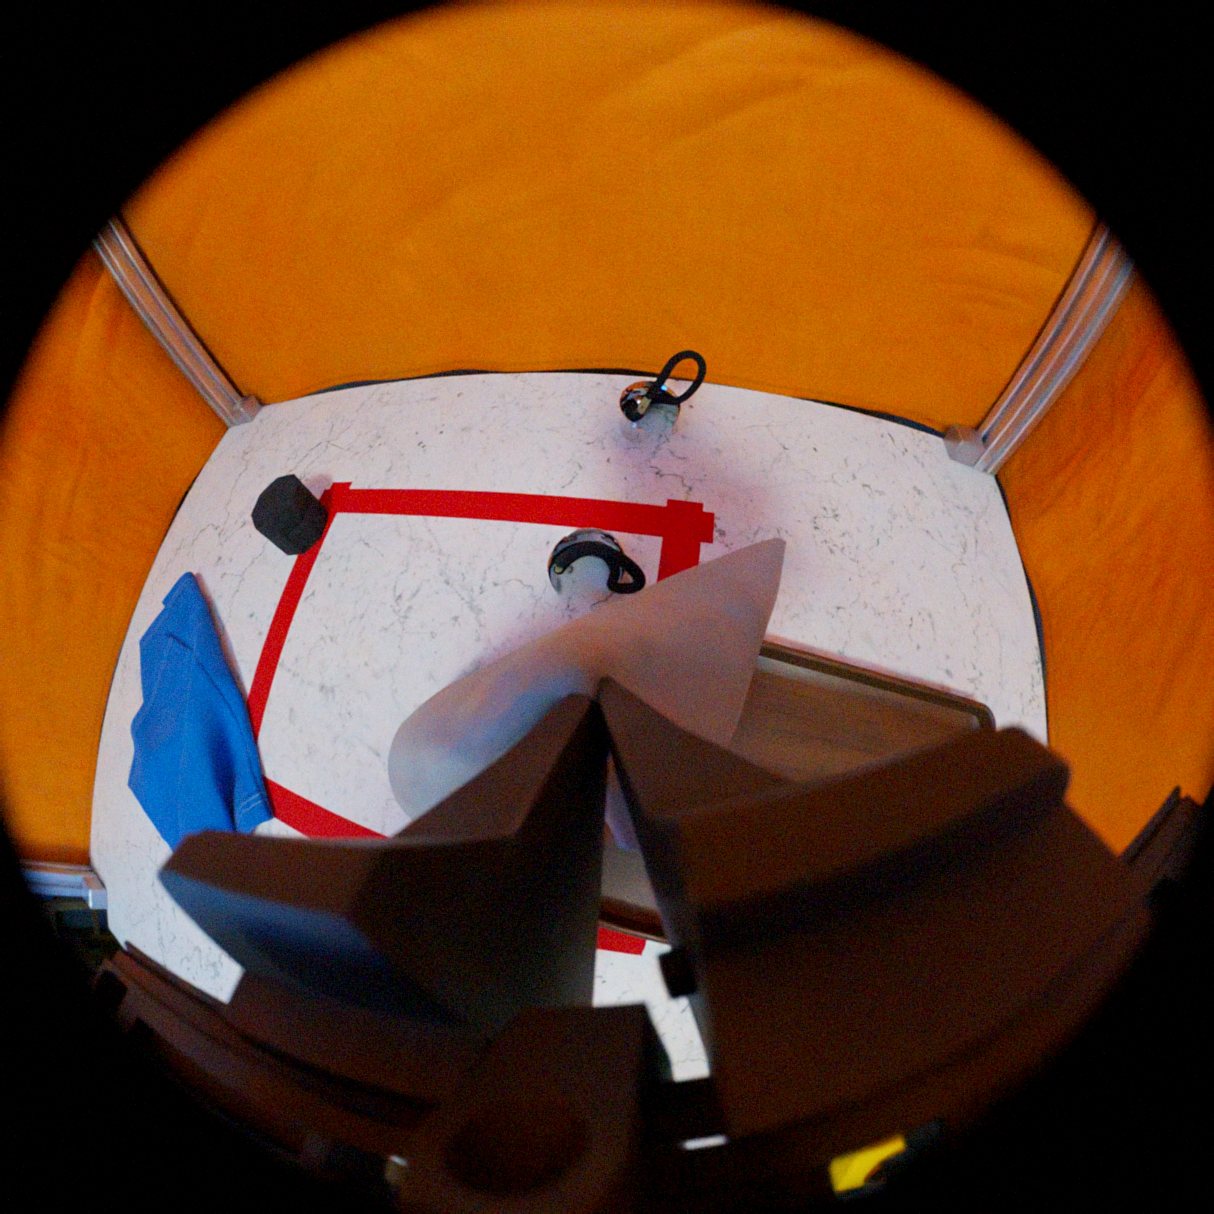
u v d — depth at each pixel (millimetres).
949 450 290
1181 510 83
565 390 336
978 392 248
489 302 282
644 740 59
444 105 119
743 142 137
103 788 218
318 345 326
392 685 248
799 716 222
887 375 275
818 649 240
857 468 290
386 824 216
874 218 156
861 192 142
